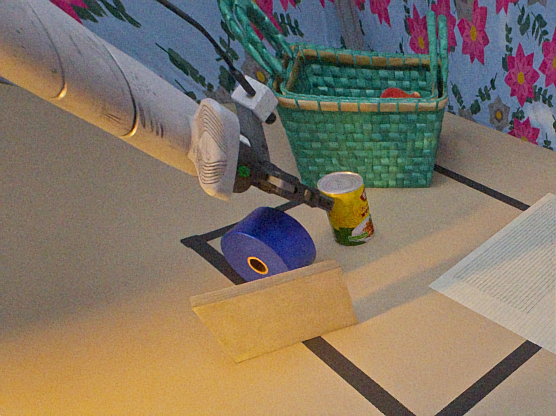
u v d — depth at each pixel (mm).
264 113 521
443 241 733
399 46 1129
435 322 600
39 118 904
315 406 504
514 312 613
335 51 866
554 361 551
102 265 669
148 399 511
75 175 812
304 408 502
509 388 522
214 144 450
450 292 642
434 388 522
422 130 767
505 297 635
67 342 568
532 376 535
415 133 771
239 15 733
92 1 964
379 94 912
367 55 869
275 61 741
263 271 607
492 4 904
